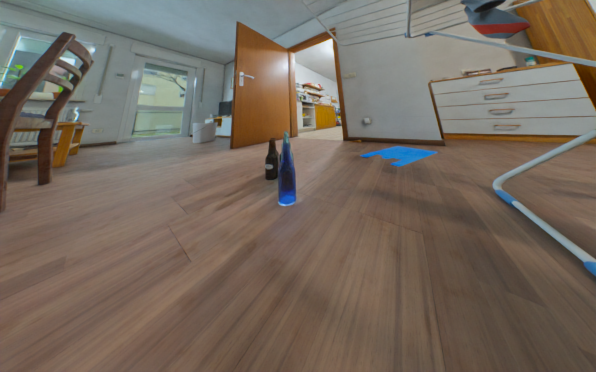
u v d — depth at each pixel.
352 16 1.776
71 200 0.508
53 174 0.811
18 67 1.657
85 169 0.885
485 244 0.275
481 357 0.148
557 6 1.185
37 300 0.213
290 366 0.147
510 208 0.374
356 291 0.208
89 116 2.008
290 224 0.348
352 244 0.286
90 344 0.168
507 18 0.437
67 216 0.415
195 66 3.181
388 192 0.476
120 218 0.397
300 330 0.172
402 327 0.171
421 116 1.250
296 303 0.198
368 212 0.380
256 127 1.600
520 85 1.214
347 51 1.750
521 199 0.410
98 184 0.642
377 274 0.230
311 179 0.604
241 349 0.159
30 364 0.155
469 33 1.758
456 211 0.370
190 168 0.821
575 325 0.167
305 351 0.156
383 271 0.234
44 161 0.674
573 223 0.317
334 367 0.146
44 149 0.679
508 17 0.436
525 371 0.139
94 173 0.800
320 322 0.178
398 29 1.452
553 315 0.176
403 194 0.460
